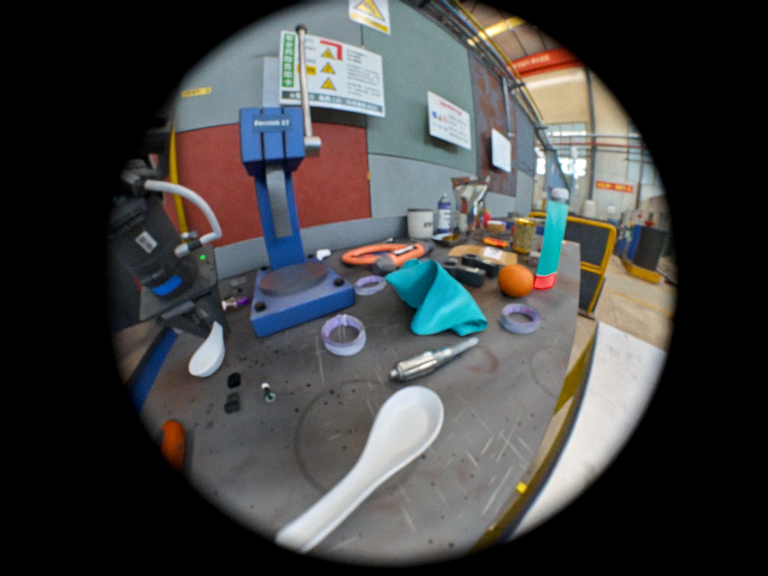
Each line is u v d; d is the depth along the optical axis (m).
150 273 0.084
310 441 0.099
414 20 0.492
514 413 0.107
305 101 0.259
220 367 0.153
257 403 0.122
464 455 0.087
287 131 0.203
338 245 0.646
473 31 0.613
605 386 0.098
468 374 0.152
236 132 0.382
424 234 0.719
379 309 0.272
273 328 0.214
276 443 0.093
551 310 0.225
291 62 0.331
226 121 0.347
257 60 0.302
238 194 0.461
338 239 0.639
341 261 0.513
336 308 0.266
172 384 0.113
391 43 0.513
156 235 0.080
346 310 0.273
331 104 0.470
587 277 1.316
